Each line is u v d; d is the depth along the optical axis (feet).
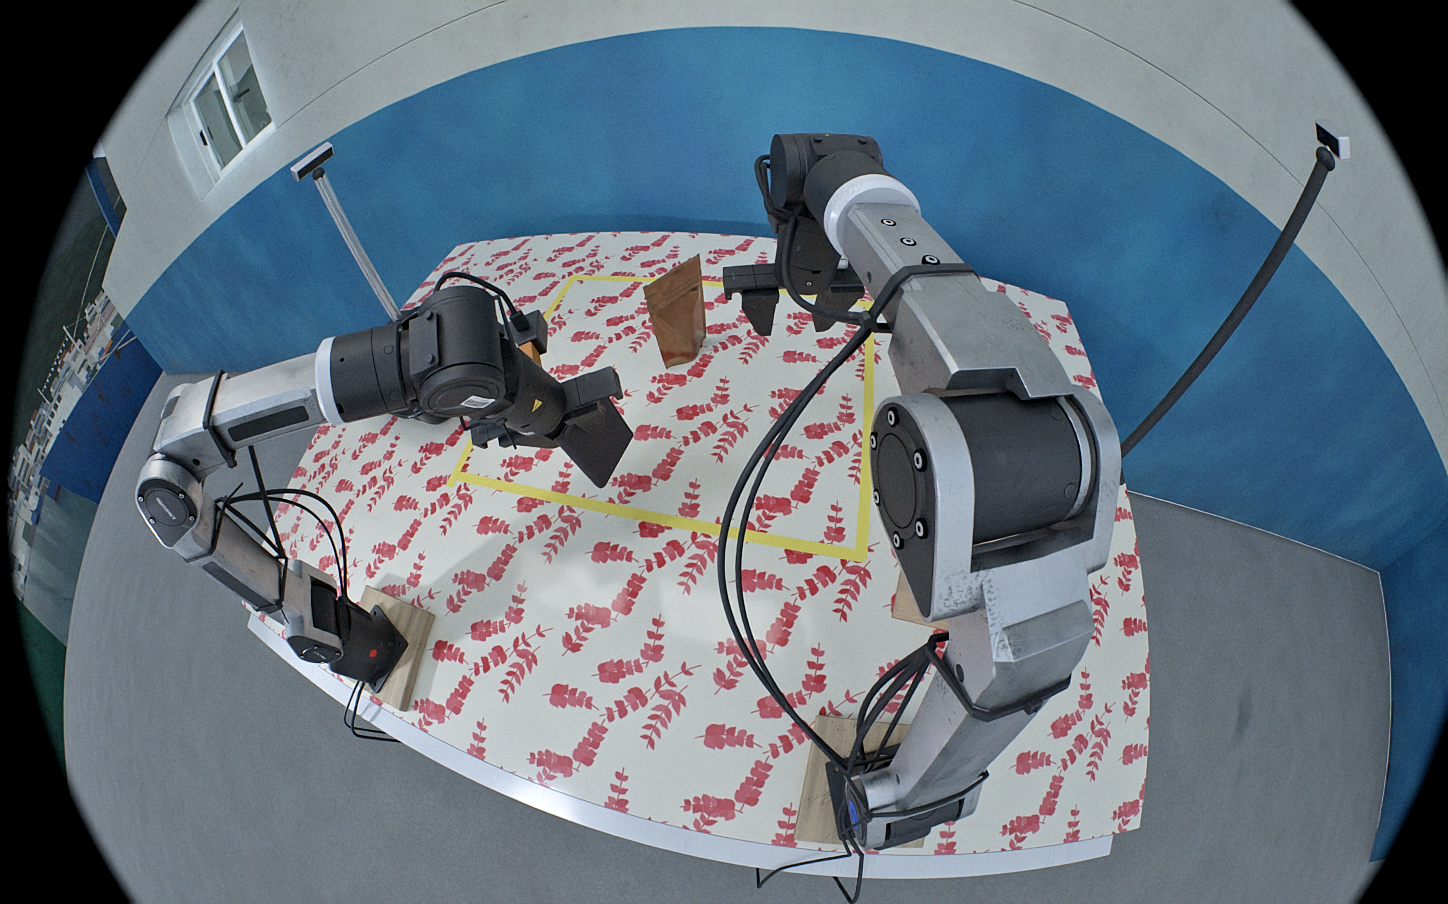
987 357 0.484
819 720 1.459
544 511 1.914
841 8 1.570
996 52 1.538
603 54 1.991
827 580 1.760
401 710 1.427
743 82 2.142
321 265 3.764
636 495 1.946
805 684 1.573
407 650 1.541
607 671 1.596
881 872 1.225
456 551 1.821
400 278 4.003
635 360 2.328
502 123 2.451
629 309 2.537
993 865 1.186
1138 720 1.377
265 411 0.567
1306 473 2.987
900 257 0.604
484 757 1.409
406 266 3.838
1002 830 1.247
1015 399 0.504
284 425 0.620
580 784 1.387
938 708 0.626
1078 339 2.484
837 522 1.877
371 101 2.011
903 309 0.563
